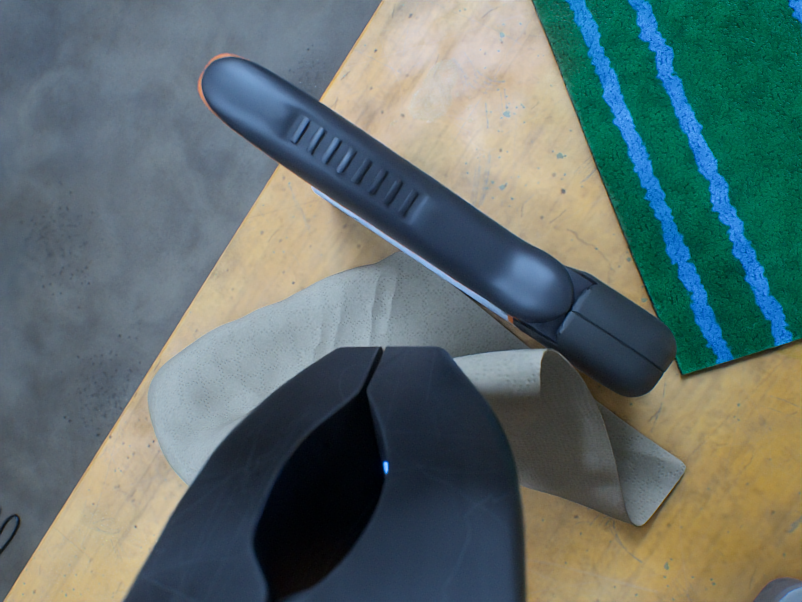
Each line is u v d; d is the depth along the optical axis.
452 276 0.173
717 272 0.258
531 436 0.216
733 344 0.254
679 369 0.261
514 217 0.284
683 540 0.257
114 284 1.377
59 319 1.404
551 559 0.268
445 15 0.300
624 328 0.164
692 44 0.268
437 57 0.299
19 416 1.409
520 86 0.288
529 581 0.270
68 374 1.387
